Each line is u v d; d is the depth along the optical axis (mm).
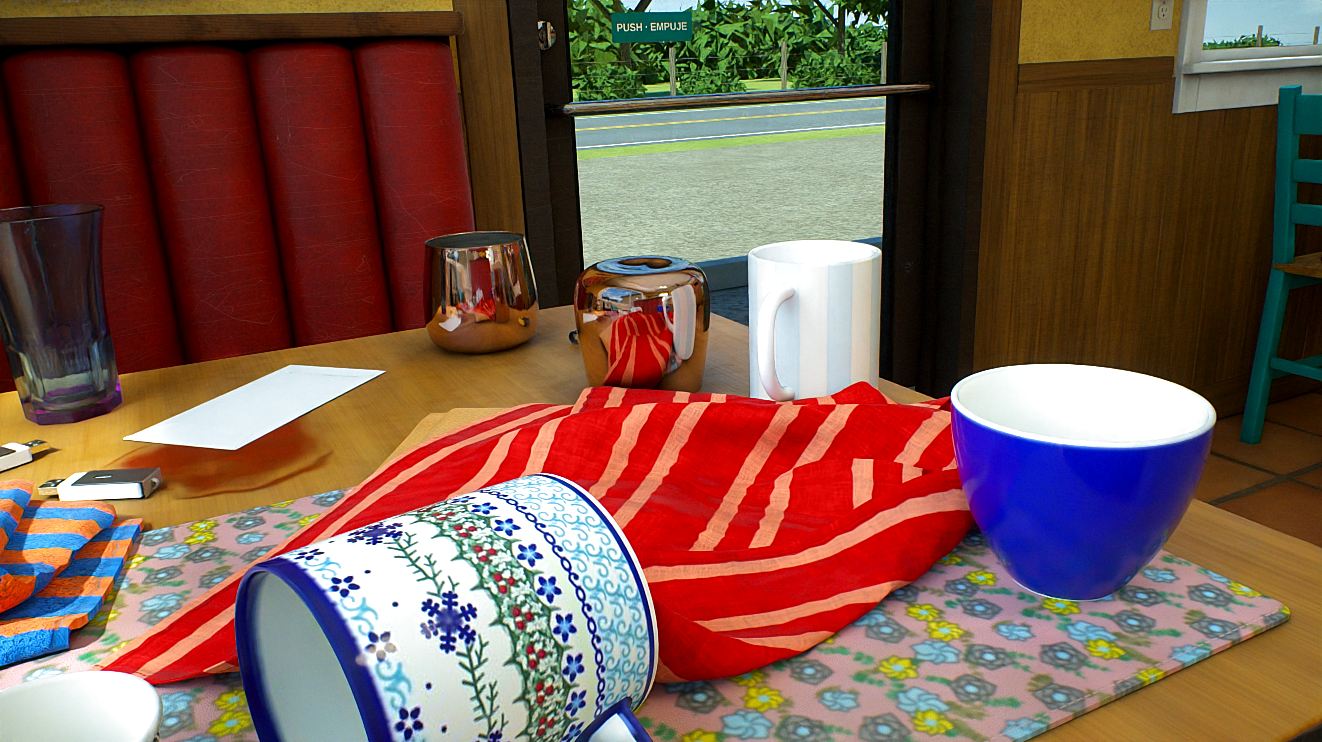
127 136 1237
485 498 305
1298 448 2435
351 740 315
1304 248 2646
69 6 1266
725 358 757
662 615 339
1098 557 375
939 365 2195
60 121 1197
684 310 645
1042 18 2027
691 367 665
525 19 1528
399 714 244
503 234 835
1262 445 2462
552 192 1731
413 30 1365
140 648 393
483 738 260
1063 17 2053
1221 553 439
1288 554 435
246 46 1332
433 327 789
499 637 266
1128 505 360
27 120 1188
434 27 1377
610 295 638
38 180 1201
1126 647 368
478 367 761
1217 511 478
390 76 1368
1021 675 355
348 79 1351
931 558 420
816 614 389
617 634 292
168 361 1290
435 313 782
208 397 717
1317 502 2148
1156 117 2253
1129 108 2205
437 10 1475
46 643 387
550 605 279
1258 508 2134
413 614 257
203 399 713
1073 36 2079
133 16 1213
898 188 2086
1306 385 2808
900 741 323
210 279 1293
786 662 368
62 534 458
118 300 1247
